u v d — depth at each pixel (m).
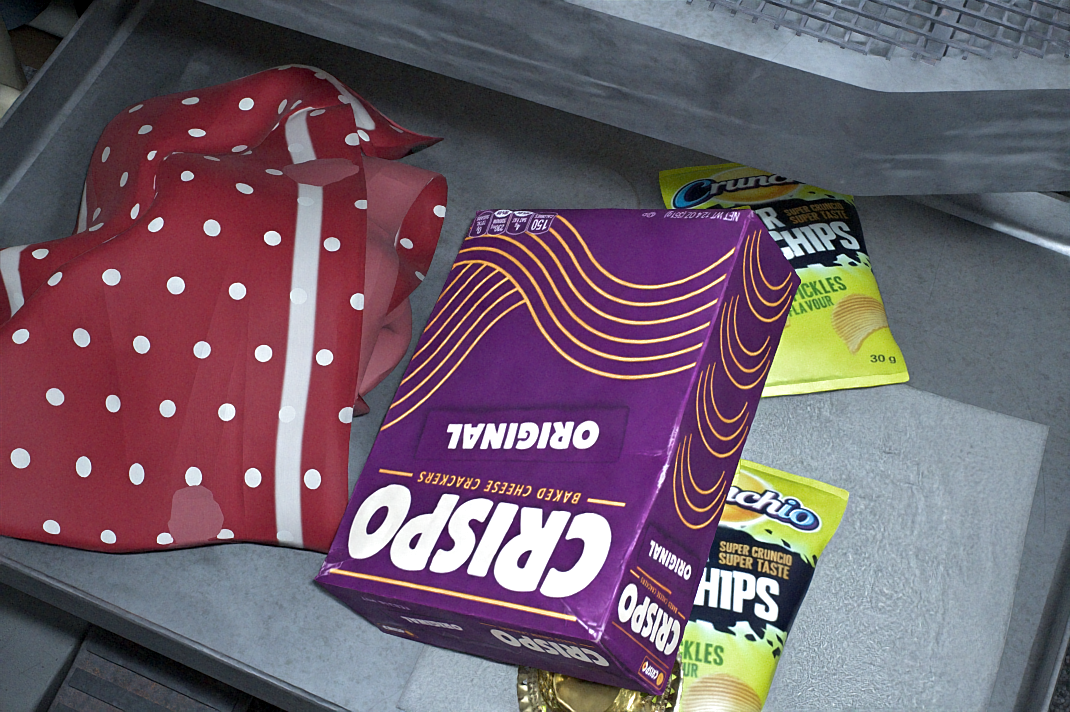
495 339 0.760
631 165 0.931
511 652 0.721
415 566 0.710
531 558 0.683
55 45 1.512
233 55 0.967
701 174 0.908
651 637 0.680
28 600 1.251
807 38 0.439
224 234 0.795
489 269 0.786
